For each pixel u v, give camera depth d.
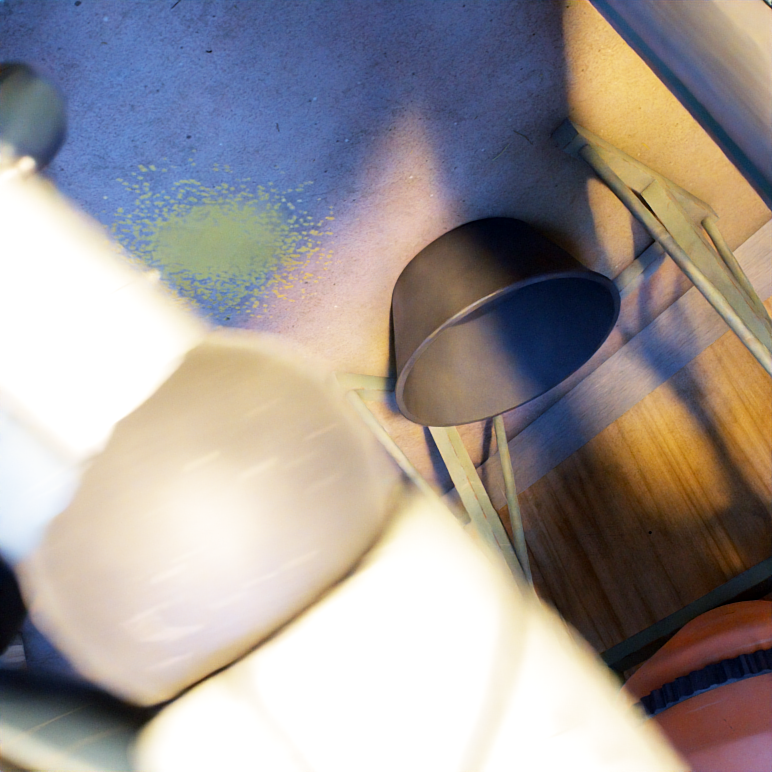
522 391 1.564
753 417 1.742
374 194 1.193
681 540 1.850
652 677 1.117
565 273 1.207
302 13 0.879
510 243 1.274
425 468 2.197
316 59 0.942
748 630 1.053
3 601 0.100
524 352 1.568
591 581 2.027
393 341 1.572
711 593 1.323
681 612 1.360
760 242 1.753
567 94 1.157
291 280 1.292
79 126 0.889
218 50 0.878
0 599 0.100
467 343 1.584
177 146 0.973
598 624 1.999
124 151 0.947
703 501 1.817
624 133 1.285
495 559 1.568
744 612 1.128
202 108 0.939
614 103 1.212
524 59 1.066
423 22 0.952
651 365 1.948
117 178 0.977
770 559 1.251
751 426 1.744
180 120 0.941
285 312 1.359
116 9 0.786
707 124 0.421
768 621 1.054
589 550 2.040
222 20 0.847
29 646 2.240
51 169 0.923
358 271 1.340
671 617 1.374
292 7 0.867
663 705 1.072
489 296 1.182
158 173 0.998
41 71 0.810
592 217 1.464
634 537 1.946
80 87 0.847
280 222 1.167
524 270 1.211
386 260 1.343
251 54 0.901
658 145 1.347
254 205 1.116
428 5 0.933
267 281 1.270
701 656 1.067
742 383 1.767
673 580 1.855
